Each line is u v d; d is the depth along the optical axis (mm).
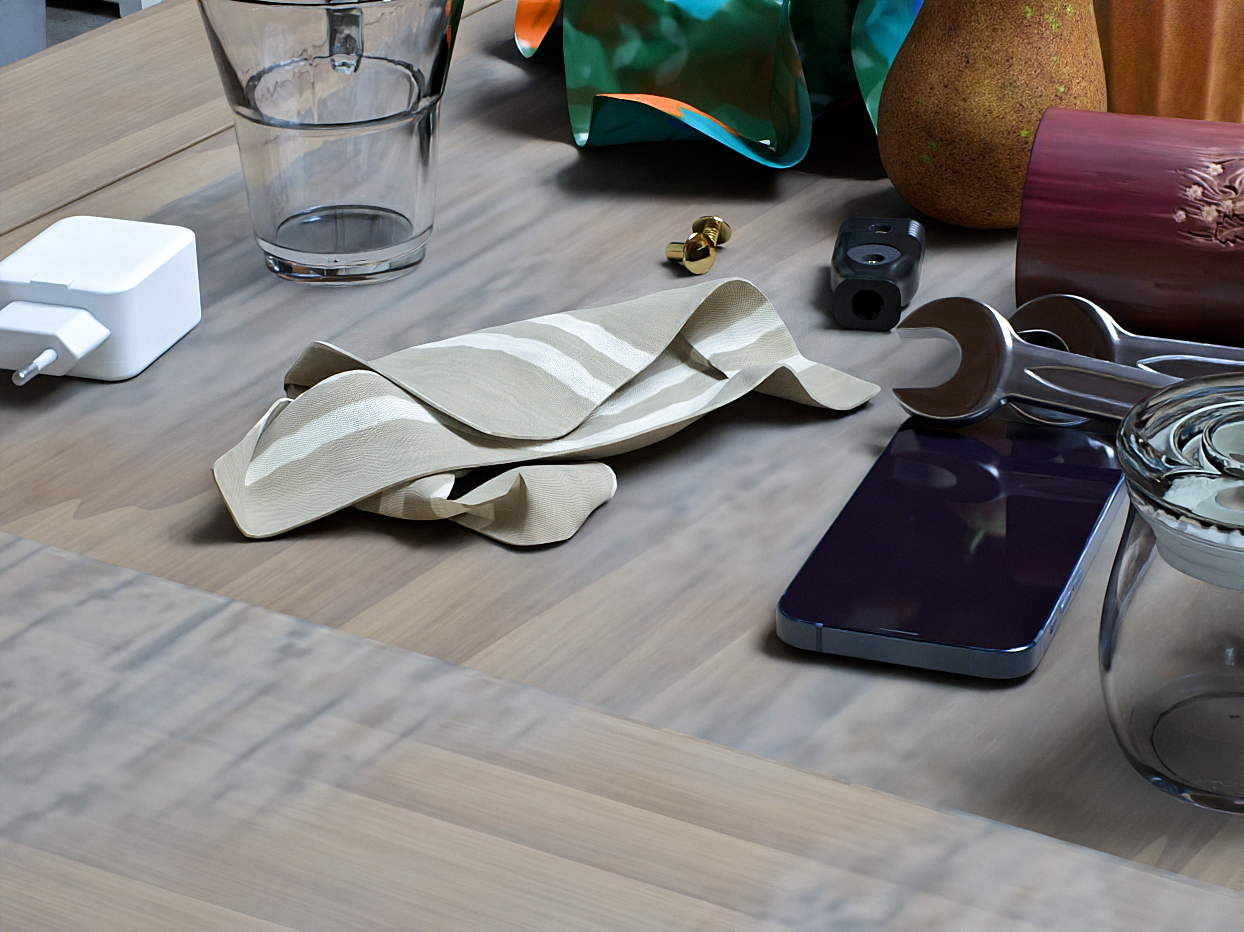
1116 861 665
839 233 974
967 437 854
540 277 985
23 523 836
